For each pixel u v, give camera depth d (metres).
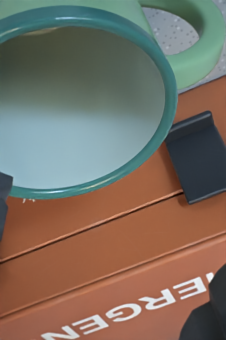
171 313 0.332
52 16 0.159
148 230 0.293
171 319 0.339
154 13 0.297
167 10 0.251
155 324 0.339
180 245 0.282
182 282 0.302
